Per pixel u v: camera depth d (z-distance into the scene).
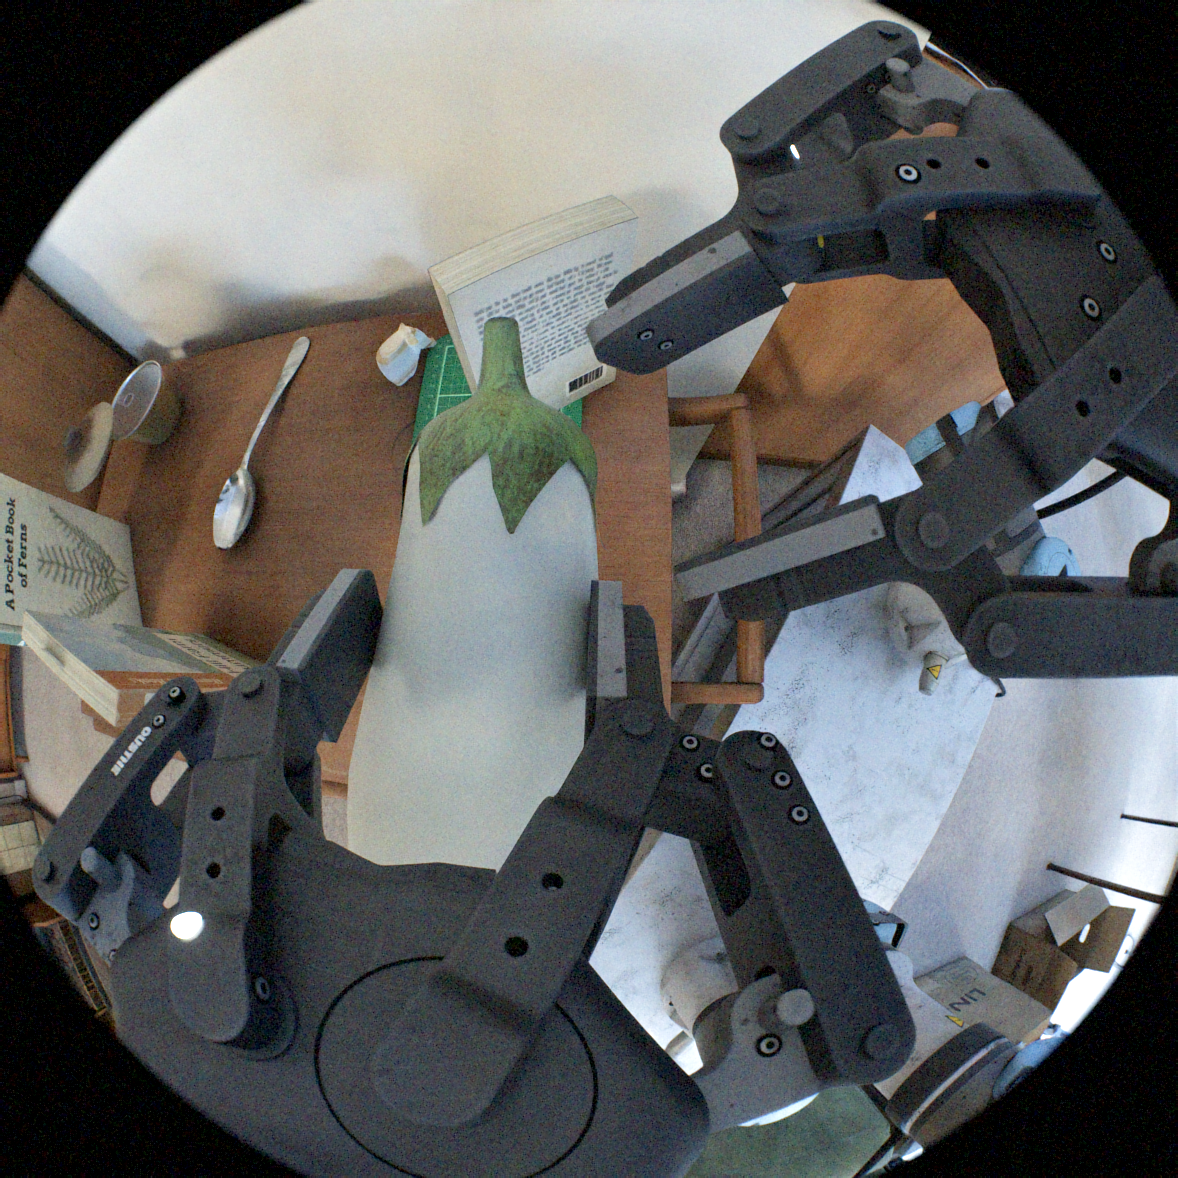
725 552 0.079
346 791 0.345
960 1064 0.101
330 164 0.248
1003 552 0.302
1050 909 0.883
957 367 0.576
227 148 0.189
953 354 0.548
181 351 0.445
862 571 0.070
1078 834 0.989
